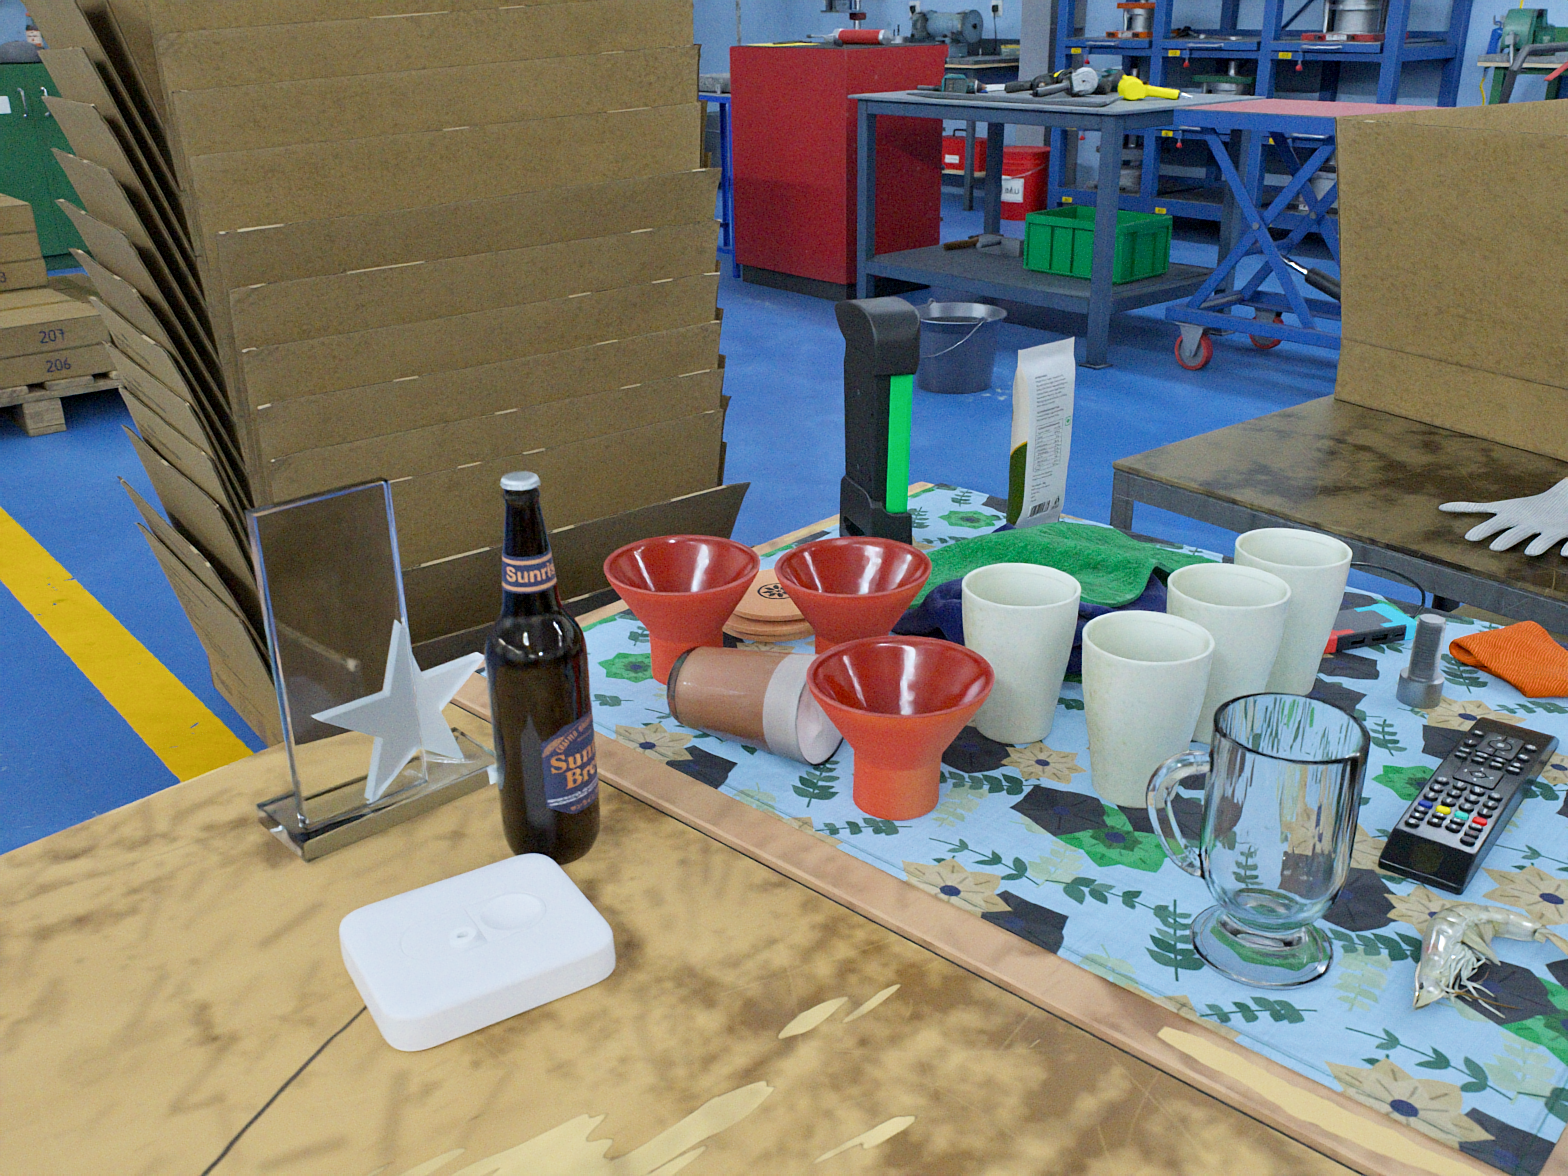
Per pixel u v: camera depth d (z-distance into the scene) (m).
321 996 0.747
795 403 4.257
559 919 0.765
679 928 0.797
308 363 1.853
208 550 2.170
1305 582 0.989
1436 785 0.881
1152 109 4.359
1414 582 1.130
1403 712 1.018
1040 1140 0.646
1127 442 3.843
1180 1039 0.706
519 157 1.941
